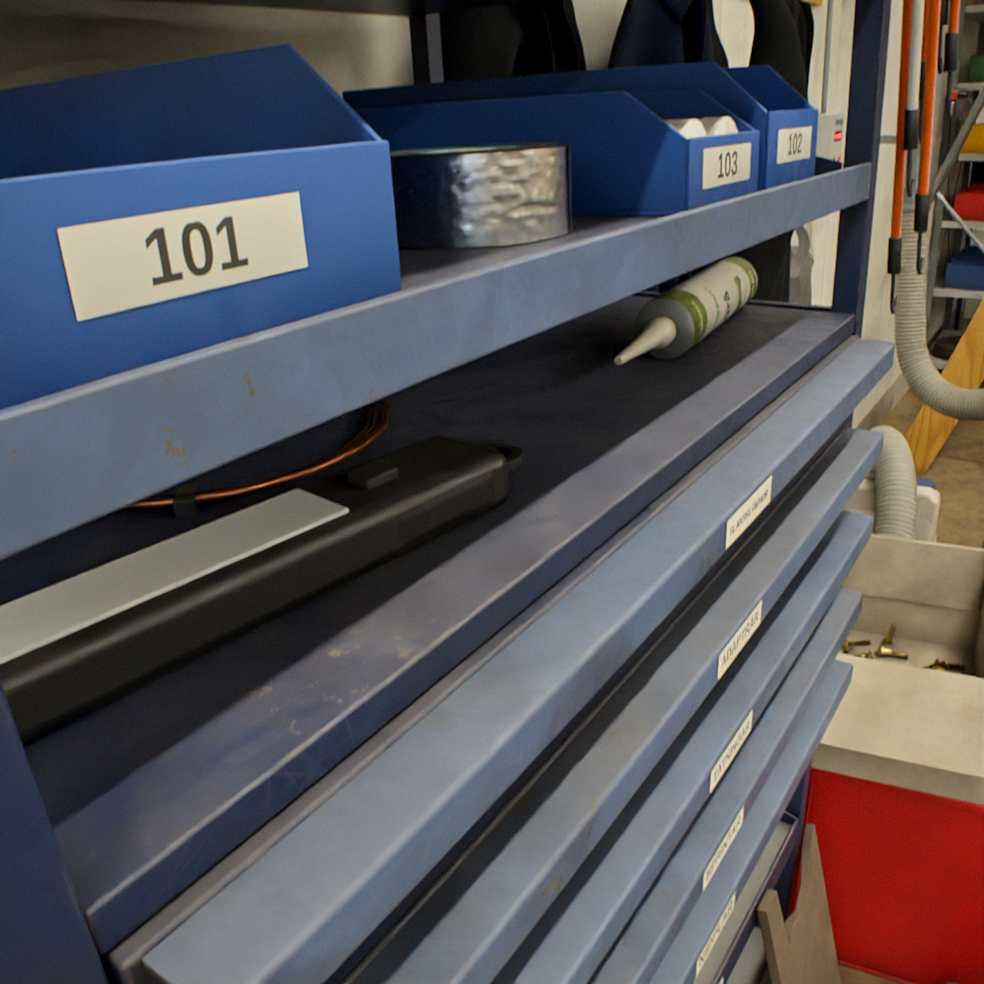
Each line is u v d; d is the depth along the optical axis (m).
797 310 0.847
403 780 0.305
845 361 0.754
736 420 0.592
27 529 0.197
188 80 0.357
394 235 0.326
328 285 0.303
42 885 0.216
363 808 0.294
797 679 0.782
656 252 0.438
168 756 0.290
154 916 0.253
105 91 0.390
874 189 0.792
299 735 0.297
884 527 2.126
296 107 0.329
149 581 0.333
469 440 0.556
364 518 0.387
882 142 2.715
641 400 0.613
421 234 0.465
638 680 0.499
